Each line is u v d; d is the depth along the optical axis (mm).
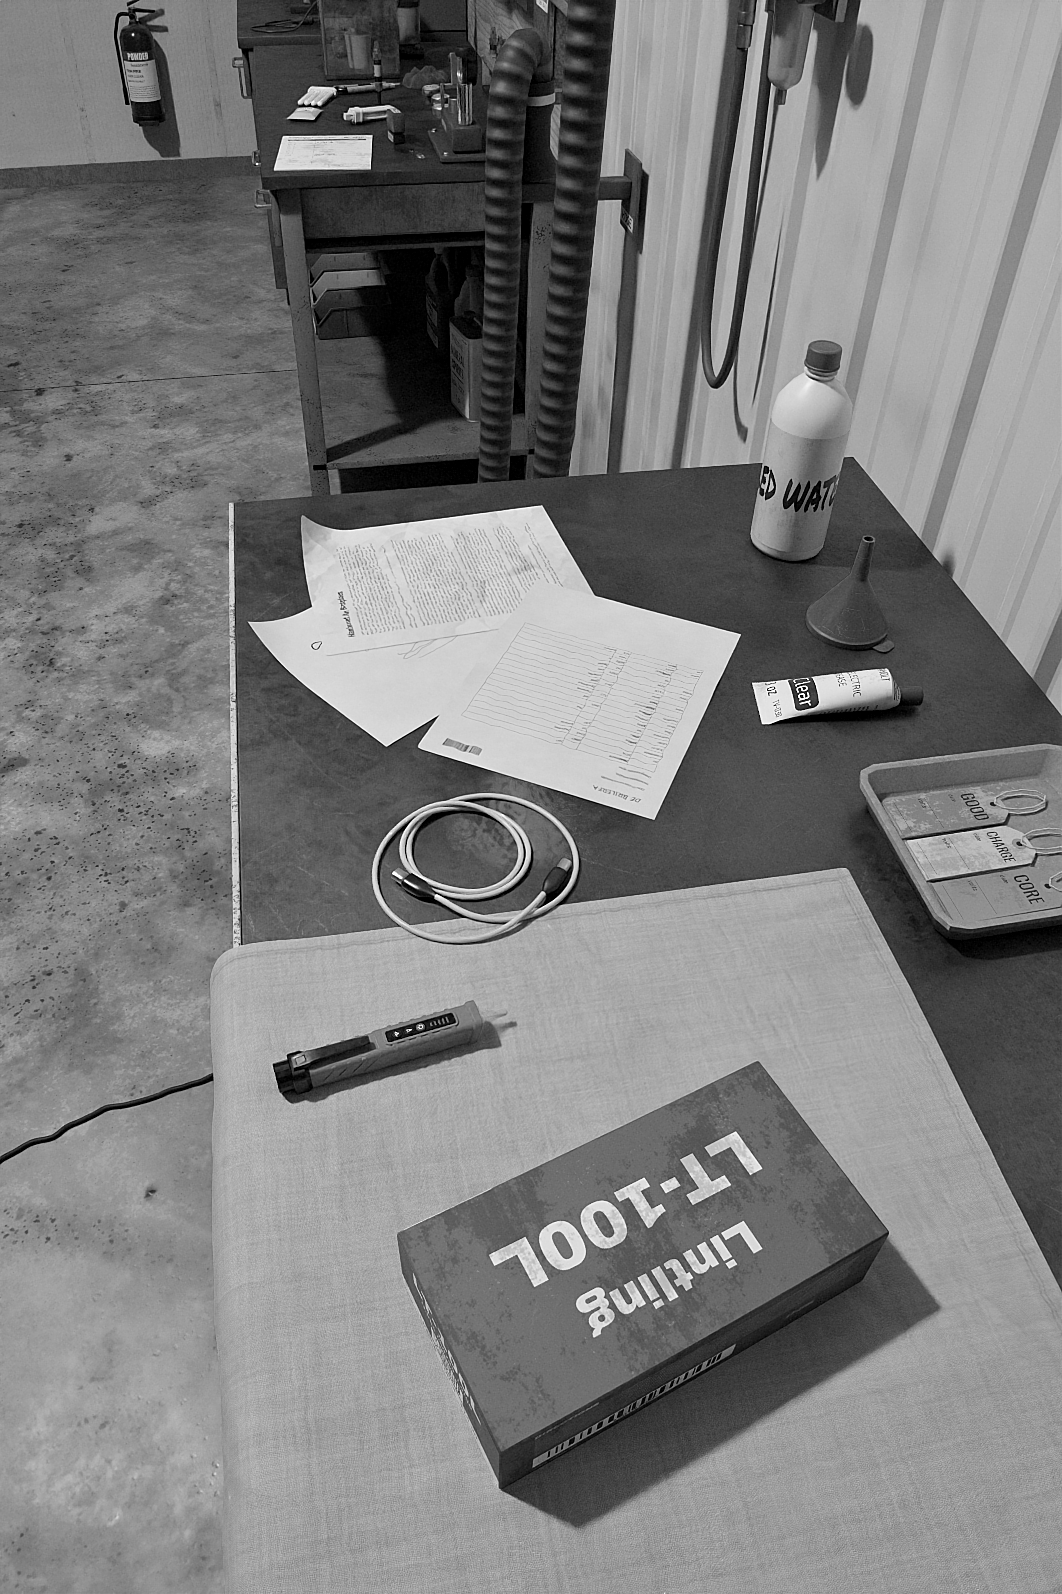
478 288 3250
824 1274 604
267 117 2825
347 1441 591
